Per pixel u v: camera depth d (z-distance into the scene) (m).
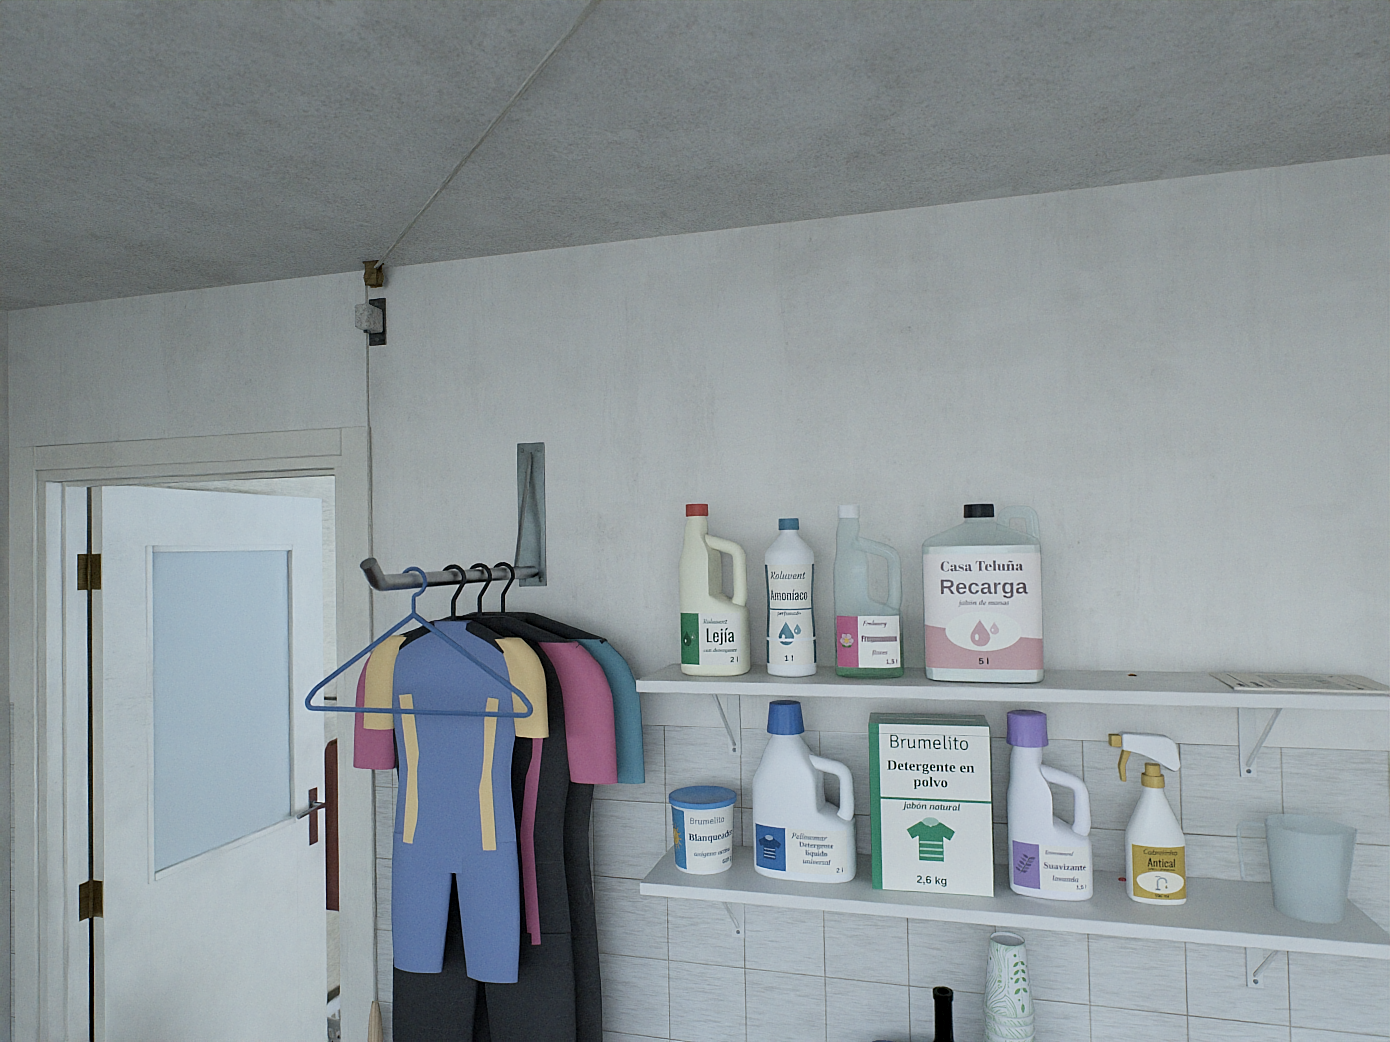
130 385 2.085
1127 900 1.399
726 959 1.695
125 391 2.088
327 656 3.295
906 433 1.624
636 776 1.598
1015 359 1.577
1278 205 1.474
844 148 1.376
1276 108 1.274
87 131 1.273
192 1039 2.455
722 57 1.112
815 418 1.667
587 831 1.633
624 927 1.749
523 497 1.778
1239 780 1.476
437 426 1.873
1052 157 1.423
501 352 1.837
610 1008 1.754
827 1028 1.644
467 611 1.848
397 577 1.338
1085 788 1.420
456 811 1.486
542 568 1.801
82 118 1.235
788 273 1.685
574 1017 1.538
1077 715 1.542
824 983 1.647
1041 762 1.437
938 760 1.445
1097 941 1.528
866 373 1.644
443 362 1.872
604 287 1.781
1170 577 1.507
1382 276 1.434
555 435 1.803
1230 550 1.484
